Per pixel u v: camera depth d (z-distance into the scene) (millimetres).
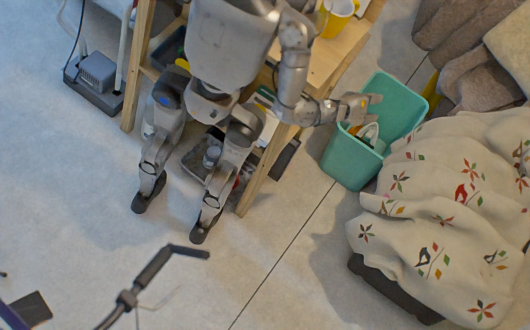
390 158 2290
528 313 2570
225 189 2071
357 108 1761
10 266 2164
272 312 2309
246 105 1850
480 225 2030
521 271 2663
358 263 2386
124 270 2253
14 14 2682
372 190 2682
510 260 2076
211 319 2242
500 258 2068
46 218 2277
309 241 2489
